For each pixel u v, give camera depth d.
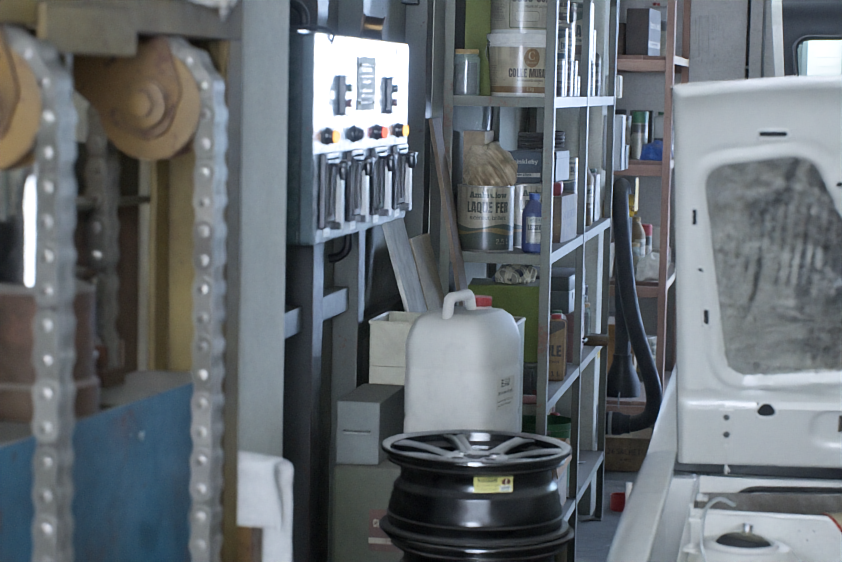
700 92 3.690
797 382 4.140
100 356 3.188
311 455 4.733
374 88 4.665
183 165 3.430
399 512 4.371
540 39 6.142
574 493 7.134
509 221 6.236
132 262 3.368
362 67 4.533
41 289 2.629
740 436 4.252
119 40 2.899
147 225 3.702
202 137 3.123
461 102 6.134
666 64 8.333
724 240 3.951
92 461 2.944
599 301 8.138
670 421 4.540
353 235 5.151
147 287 3.712
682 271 3.997
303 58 4.111
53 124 2.610
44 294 2.629
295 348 4.708
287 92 3.946
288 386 4.719
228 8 3.176
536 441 4.580
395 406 4.991
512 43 6.137
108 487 3.001
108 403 3.053
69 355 2.667
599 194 7.784
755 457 4.284
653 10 8.744
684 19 9.296
